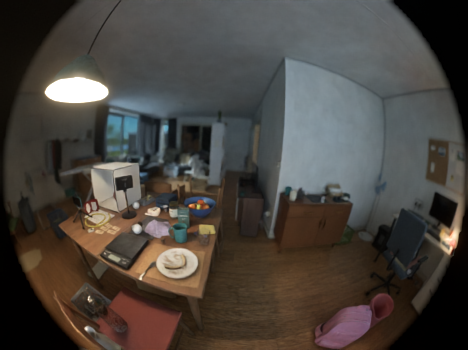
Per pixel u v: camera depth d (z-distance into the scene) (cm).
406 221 54.5
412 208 89.2
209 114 611.9
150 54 134.5
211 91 318.2
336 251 152.7
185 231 72.4
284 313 78.0
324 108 159.9
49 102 87.6
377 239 134.5
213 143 417.4
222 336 57.7
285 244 155.5
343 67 124.3
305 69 149.8
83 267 70.8
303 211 146.4
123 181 81.8
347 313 39.2
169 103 414.8
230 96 353.0
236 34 112.0
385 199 155.4
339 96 154.3
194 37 115.1
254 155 483.8
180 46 130.4
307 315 70.7
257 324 69.6
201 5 63.7
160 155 585.8
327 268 125.1
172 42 118.5
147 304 46.5
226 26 98.0
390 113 134.3
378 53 59.6
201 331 60.1
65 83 21.8
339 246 162.3
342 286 91.7
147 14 58.0
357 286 83.0
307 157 174.1
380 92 132.1
